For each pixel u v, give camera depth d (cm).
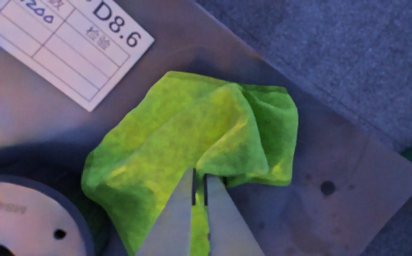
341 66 105.0
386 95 107.9
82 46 16.7
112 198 17.6
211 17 17.3
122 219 18.4
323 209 19.7
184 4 17.0
